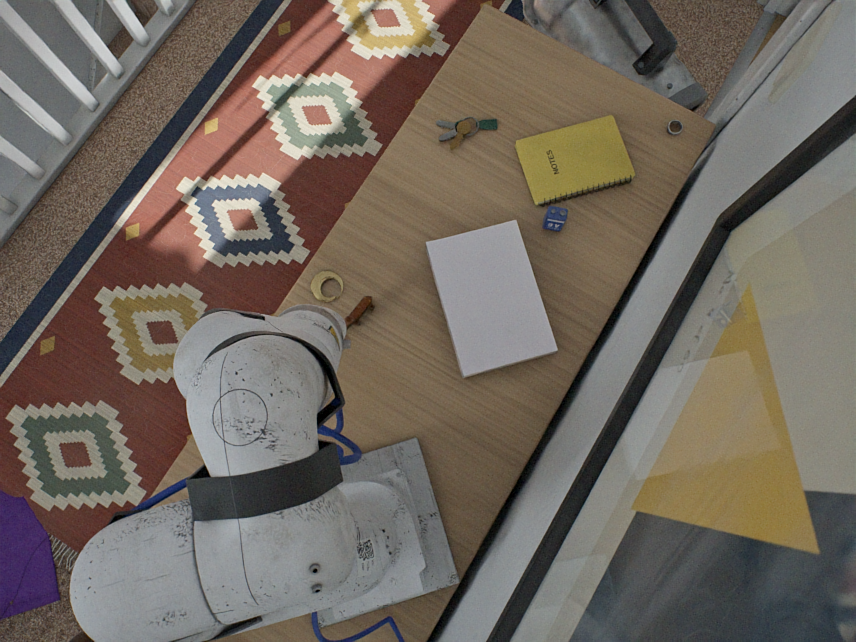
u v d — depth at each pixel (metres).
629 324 0.826
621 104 1.001
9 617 1.584
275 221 1.800
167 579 0.388
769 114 0.723
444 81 1.009
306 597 0.407
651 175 0.976
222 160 1.839
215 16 1.944
